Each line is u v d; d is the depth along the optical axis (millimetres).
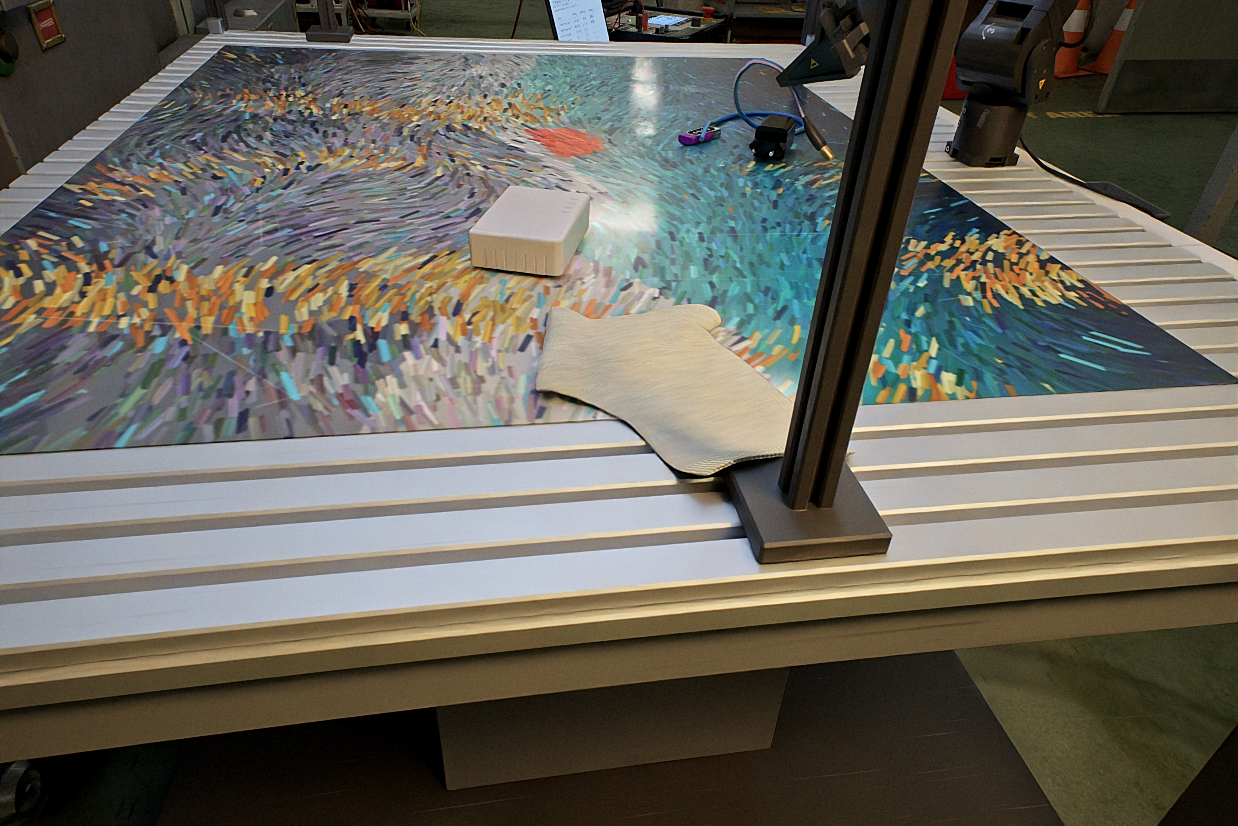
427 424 415
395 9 5049
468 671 351
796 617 352
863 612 357
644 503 373
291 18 2322
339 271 558
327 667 320
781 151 792
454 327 501
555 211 589
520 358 474
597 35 2071
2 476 369
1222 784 601
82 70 1045
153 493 364
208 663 308
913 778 798
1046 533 370
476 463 402
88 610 309
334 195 676
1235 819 594
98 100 1081
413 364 462
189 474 378
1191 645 1265
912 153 268
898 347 506
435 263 577
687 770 792
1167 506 391
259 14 2057
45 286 517
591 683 371
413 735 809
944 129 945
